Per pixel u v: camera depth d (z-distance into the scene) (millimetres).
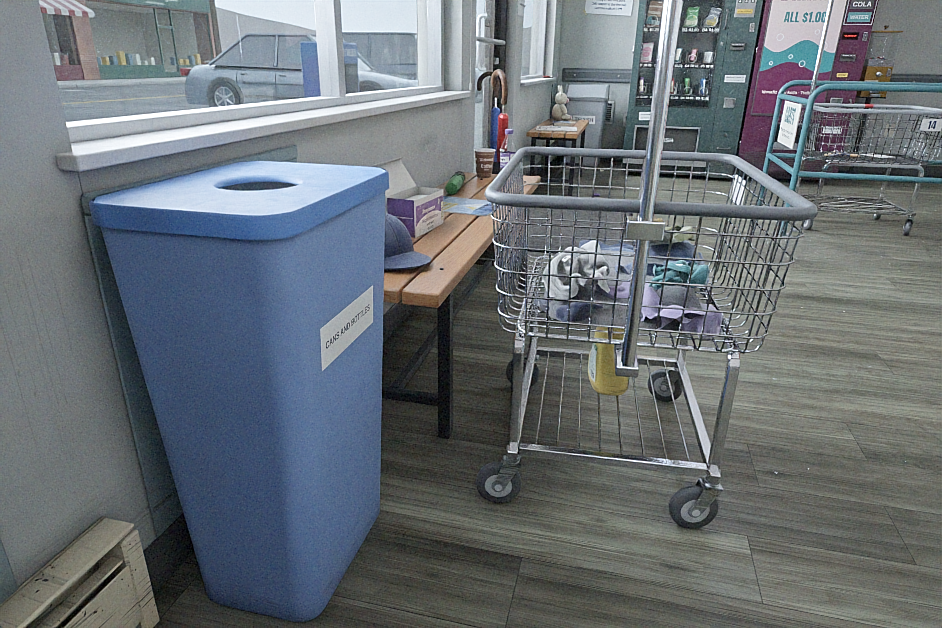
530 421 1672
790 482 1443
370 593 1125
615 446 1568
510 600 1115
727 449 1563
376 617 1077
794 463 1512
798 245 3355
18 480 829
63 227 855
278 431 889
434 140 2437
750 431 1642
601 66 5841
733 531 1288
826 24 3414
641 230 998
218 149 1160
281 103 1497
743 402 1782
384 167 1728
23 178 790
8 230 778
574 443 1578
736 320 2355
